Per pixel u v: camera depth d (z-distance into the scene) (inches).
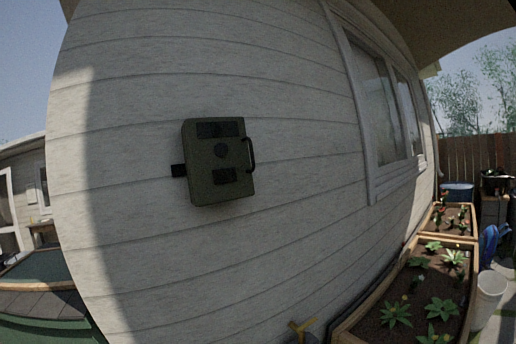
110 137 11.48
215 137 12.52
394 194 33.61
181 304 13.64
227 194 12.95
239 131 13.42
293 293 19.51
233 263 16.08
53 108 8.72
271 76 18.30
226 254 15.79
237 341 16.00
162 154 13.46
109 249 11.23
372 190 26.59
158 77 13.06
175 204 13.90
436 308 15.70
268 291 17.85
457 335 8.12
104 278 10.74
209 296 14.89
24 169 74.23
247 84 16.94
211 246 15.18
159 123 13.30
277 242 18.34
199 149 12.06
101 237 10.98
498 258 20.96
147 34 12.18
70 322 8.55
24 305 6.28
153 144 13.12
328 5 25.40
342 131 23.78
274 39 18.72
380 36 40.41
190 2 13.78
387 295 26.56
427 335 12.63
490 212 32.65
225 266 15.71
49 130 8.70
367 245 27.58
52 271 15.61
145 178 12.84
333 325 24.31
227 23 15.87
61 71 8.60
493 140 36.01
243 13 16.78
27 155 75.71
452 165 64.23
